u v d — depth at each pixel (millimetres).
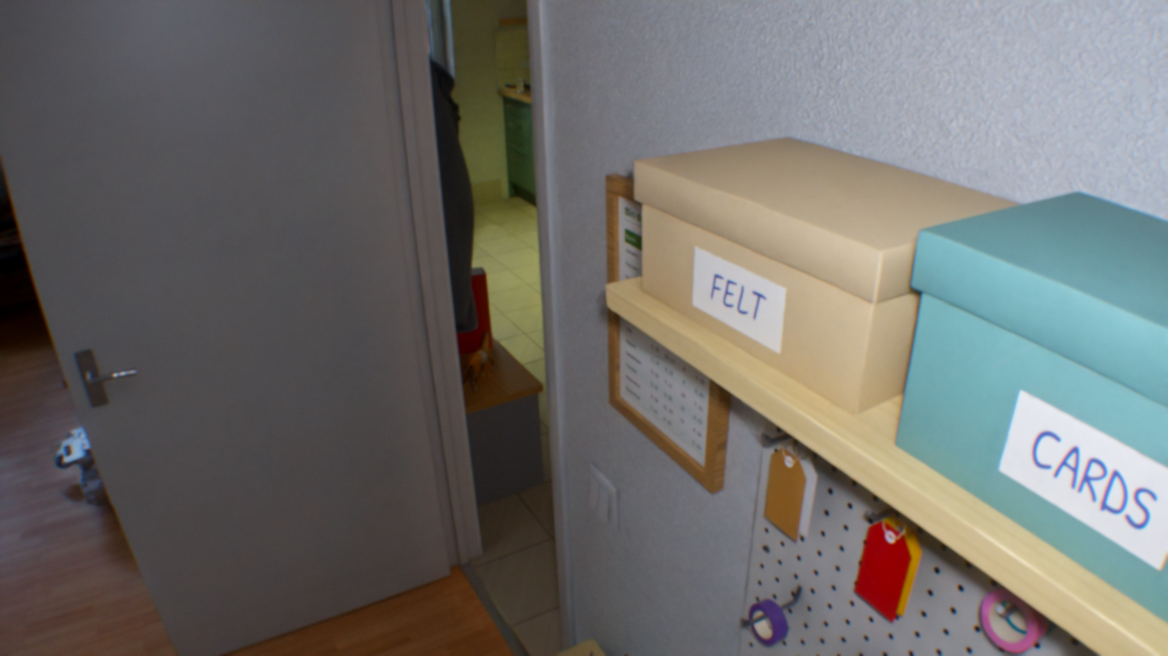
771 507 714
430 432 2323
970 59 502
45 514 2767
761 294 485
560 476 1364
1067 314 299
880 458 404
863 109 601
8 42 1345
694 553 1032
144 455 1849
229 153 1689
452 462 2393
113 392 1751
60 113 1461
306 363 1989
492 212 6089
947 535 366
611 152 967
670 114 836
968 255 337
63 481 2968
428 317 2157
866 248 397
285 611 2250
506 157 6286
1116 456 295
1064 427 316
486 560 2603
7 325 4422
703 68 766
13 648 2140
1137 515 290
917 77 546
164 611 2038
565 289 1188
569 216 1115
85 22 1416
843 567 704
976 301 339
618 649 1367
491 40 5827
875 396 445
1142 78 397
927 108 547
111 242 1624
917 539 611
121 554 2585
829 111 634
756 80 703
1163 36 377
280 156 1753
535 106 1092
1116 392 290
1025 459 338
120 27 1459
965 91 513
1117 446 294
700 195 505
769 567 813
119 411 1775
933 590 606
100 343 1692
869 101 593
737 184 501
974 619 571
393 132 1914
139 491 1876
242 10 1578
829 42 612
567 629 1551
